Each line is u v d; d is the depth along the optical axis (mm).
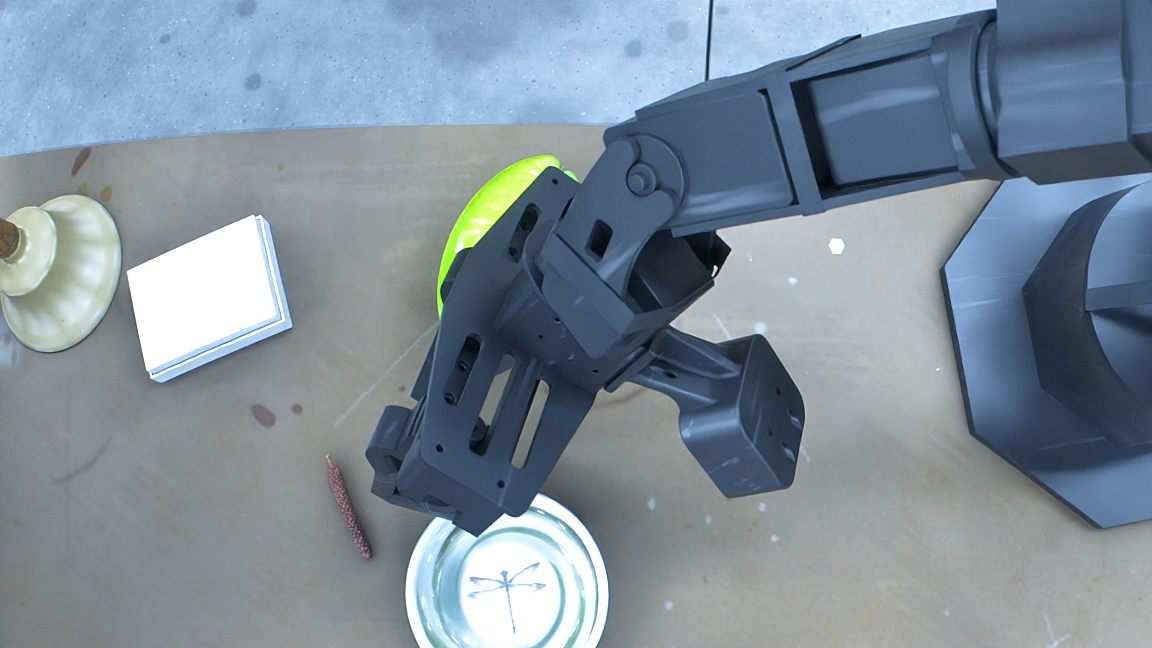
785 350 582
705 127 314
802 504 583
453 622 521
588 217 338
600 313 354
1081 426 616
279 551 505
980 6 1473
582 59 1320
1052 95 281
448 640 518
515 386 392
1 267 408
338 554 514
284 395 507
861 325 594
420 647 504
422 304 529
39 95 1093
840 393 590
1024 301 609
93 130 1124
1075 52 276
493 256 404
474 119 1281
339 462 516
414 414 390
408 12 1254
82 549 471
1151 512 627
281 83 1206
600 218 337
